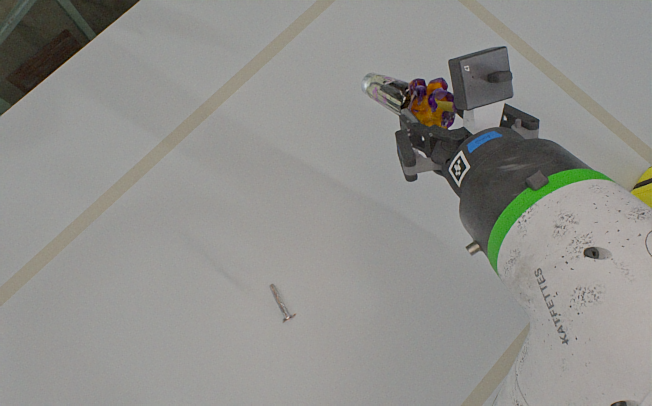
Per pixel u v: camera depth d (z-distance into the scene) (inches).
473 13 33.98
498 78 14.65
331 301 29.57
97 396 28.10
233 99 32.18
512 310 29.72
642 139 32.30
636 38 33.88
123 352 28.65
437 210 30.93
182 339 28.89
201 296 29.44
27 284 29.34
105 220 30.27
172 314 29.17
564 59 33.40
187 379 28.42
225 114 31.95
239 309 29.33
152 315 29.13
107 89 32.11
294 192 30.95
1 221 30.10
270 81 32.52
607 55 33.55
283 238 30.31
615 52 33.61
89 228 30.14
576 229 11.36
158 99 32.05
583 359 10.47
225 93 32.25
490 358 29.09
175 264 29.81
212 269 29.80
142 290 29.43
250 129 31.77
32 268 29.54
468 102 15.42
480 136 16.09
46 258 29.68
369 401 28.41
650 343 9.39
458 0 34.15
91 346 28.68
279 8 33.69
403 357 28.98
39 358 28.46
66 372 28.34
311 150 31.57
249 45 33.04
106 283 29.46
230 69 32.63
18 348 28.55
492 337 29.35
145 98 32.05
